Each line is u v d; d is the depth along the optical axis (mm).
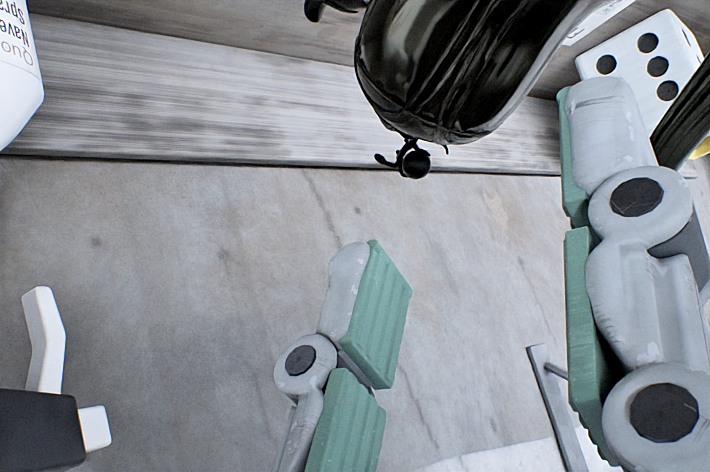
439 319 621
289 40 565
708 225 1084
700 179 1130
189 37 522
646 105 711
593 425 100
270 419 478
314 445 147
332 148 578
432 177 686
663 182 112
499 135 748
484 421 611
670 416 87
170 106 489
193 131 494
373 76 343
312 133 569
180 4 483
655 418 88
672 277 107
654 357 96
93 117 448
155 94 484
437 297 629
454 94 330
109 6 464
